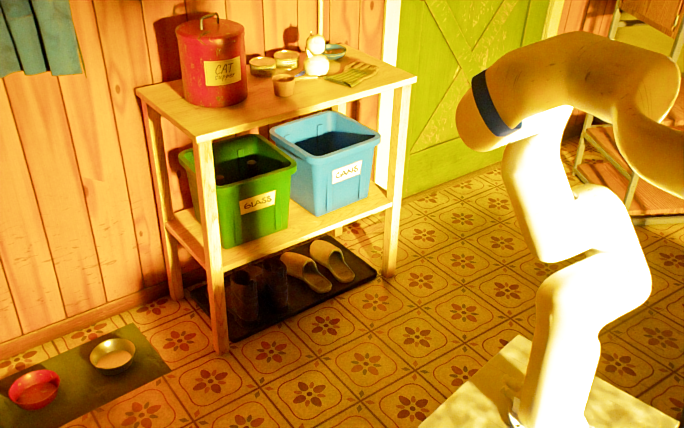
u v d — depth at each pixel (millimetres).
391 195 2456
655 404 2150
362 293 2572
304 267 2673
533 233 1002
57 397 2137
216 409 2096
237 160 2354
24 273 2191
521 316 2475
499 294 2579
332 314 2468
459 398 1210
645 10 2737
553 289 993
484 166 3401
